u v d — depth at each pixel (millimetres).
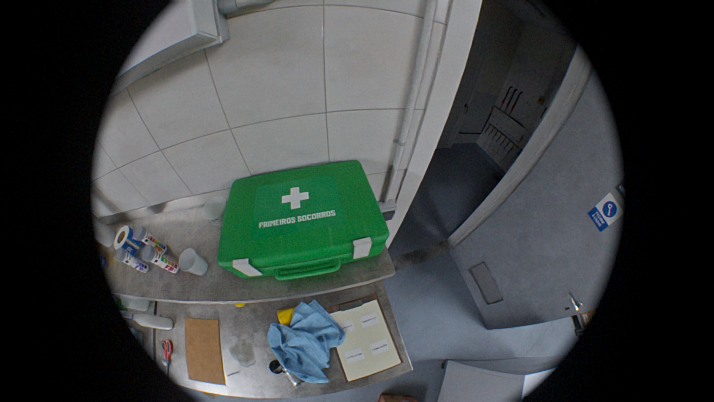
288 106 266
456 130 2714
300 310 569
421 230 1876
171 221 313
